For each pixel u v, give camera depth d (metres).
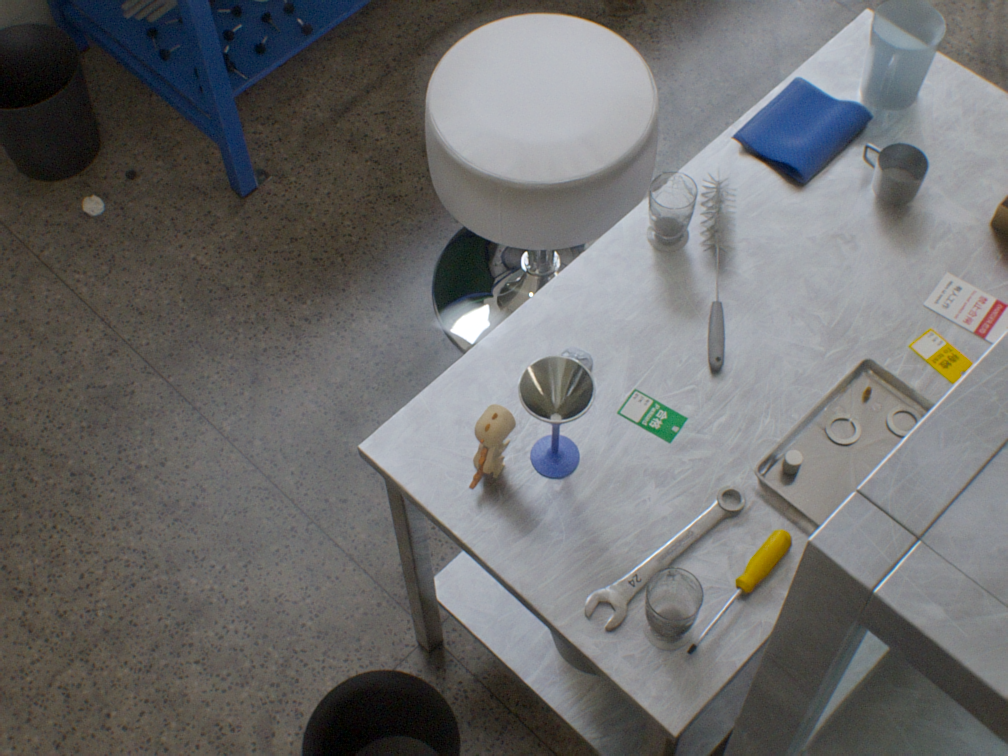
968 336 2.076
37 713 2.610
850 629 0.826
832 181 2.236
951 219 2.190
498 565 1.901
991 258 2.149
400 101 3.389
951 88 2.334
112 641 2.680
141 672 2.646
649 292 2.132
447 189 2.595
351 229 3.188
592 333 2.095
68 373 3.003
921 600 0.773
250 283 3.115
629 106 2.533
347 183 3.259
